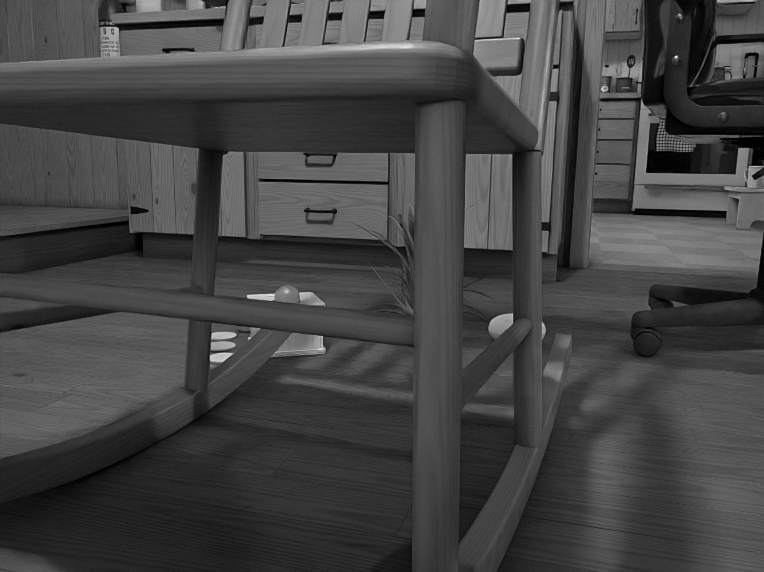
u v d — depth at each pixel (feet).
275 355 4.332
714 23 3.988
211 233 3.144
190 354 3.227
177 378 3.895
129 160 8.119
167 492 2.564
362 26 2.953
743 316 4.541
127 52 7.876
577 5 7.767
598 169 17.309
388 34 2.900
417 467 1.506
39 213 9.070
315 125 1.898
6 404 3.448
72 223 7.969
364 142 2.398
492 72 2.722
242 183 7.753
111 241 8.714
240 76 1.446
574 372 4.115
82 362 4.172
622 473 2.779
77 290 1.866
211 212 3.123
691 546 2.254
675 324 4.485
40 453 2.454
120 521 2.357
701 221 15.506
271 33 3.123
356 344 4.673
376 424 3.257
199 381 3.246
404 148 2.601
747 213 13.538
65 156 10.121
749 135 3.986
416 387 1.485
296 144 2.606
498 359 1.970
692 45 3.947
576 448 3.015
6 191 10.539
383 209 7.334
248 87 1.447
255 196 7.807
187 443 3.009
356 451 2.952
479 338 4.887
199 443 3.011
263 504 2.485
